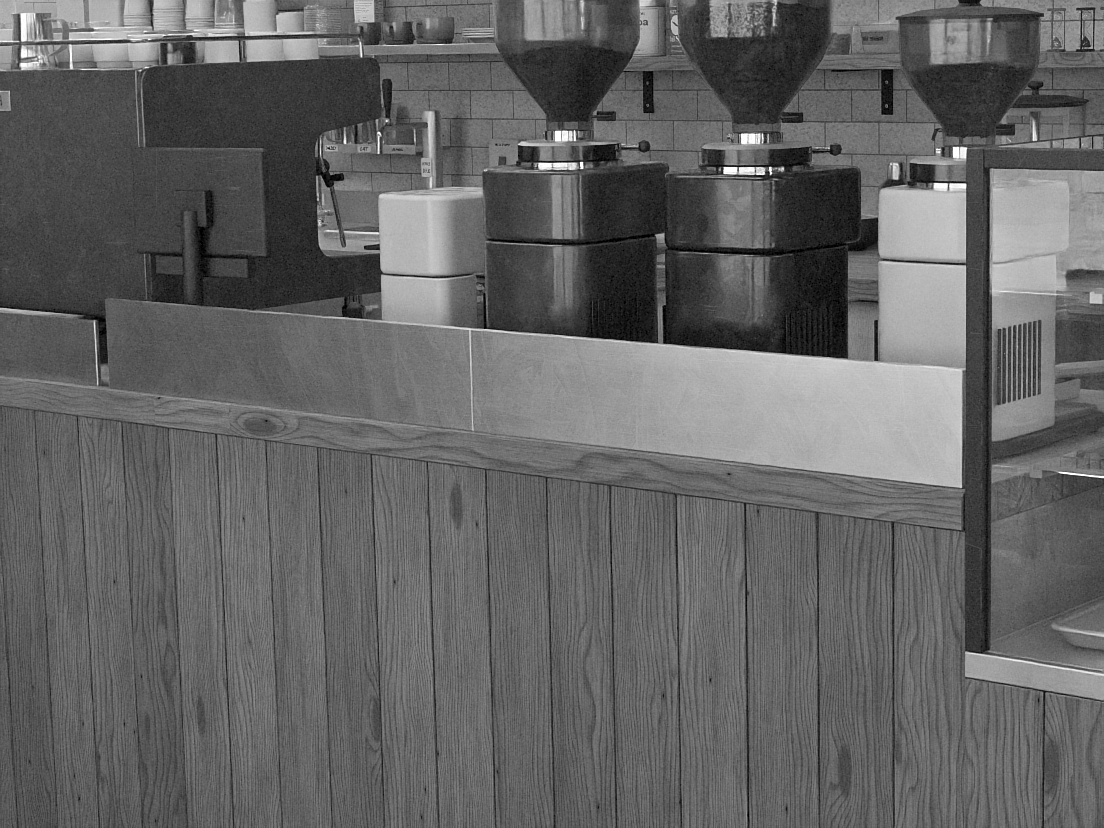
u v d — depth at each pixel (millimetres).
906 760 2815
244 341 3436
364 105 4089
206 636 3580
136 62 3923
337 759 3435
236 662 3545
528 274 3256
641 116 6120
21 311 4694
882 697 2825
